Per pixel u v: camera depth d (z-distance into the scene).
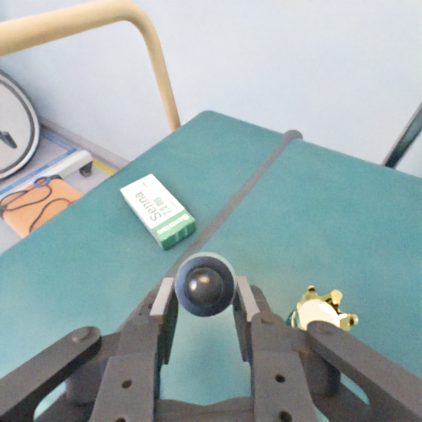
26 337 0.215
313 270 0.248
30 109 1.235
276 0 0.421
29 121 1.271
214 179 0.342
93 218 0.303
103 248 0.273
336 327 0.081
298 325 0.145
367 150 0.494
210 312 0.085
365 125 0.466
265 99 0.554
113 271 0.254
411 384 0.059
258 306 0.104
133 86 0.803
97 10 0.305
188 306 0.085
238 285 0.115
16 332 0.218
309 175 0.341
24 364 0.066
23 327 0.221
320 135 0.532
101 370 0.075
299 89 0.495
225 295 0.086
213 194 0.323
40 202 0.897
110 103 0.955
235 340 0.208
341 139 0.510
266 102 0.557
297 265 0.252
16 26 0.251
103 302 0.233
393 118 0.432
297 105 0.519
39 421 0.070
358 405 0.074
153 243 0.275
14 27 0.250
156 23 0.594
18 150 1.288
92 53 0.818
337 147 0.527
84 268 0.258
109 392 0.052
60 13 0.279
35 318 0.226
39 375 0.063
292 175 0.342
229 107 0.628
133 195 0.297
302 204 0.306
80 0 0.694
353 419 0.069
